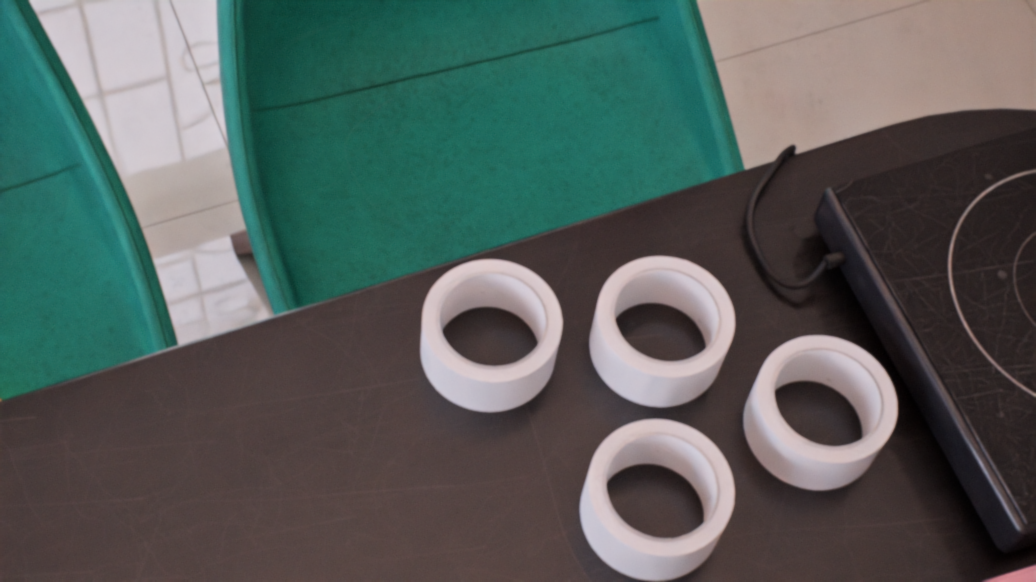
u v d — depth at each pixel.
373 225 1.588
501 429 1.158
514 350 1.191
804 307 1.228
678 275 1.181
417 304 1.205
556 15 1.699
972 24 2.373
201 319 2.032
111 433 1.135
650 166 1.643
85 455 1.125
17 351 1.491
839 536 1.134
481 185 1.622
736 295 1.229
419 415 1.159
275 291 1.490
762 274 1.241
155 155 2.153
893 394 1.140
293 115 1.626
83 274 1.526
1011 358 1.146
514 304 1.196
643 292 1.204
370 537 1.109
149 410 1.146
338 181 1.608
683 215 1.263
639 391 1.161
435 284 1.159
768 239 1.257
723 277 1.237
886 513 1.146
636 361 1.139
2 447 1.124
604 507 1.080
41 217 1.552
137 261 1.464
